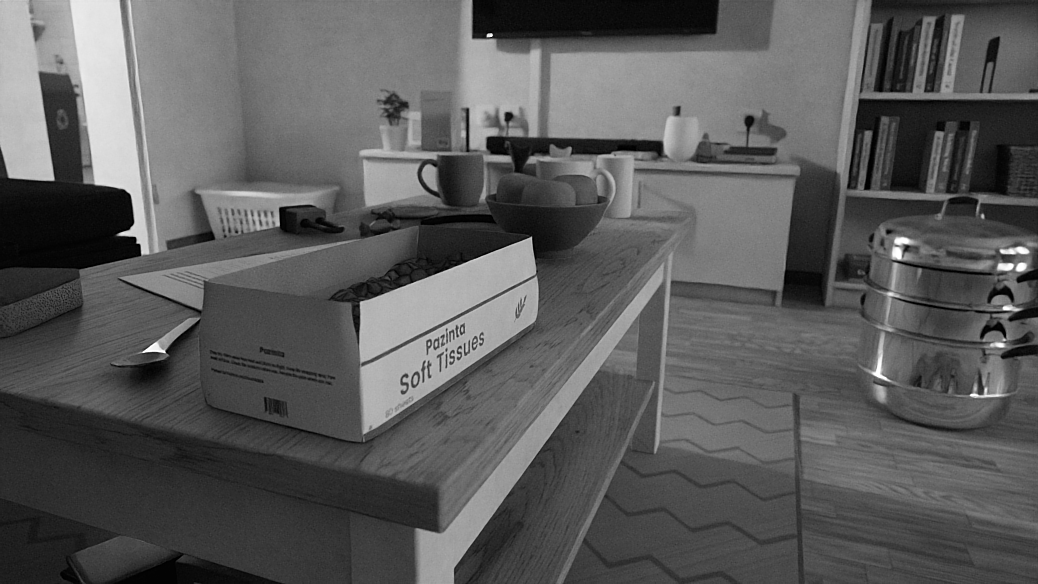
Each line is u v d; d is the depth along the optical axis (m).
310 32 3.109
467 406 0.403
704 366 1.739
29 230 1.465
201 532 0.436
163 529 0.449
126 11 2.723
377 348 0.354
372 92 3.066
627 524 1.056
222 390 0.387
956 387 1.351
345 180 3.219
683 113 2.620
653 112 2.658
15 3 3.416
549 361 0.478
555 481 0.898
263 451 0.349
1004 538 1.045
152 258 0.780
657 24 2.523
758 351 1.856
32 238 1.473
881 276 1.431
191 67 3.032
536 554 0.749
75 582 0.662
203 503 0.429
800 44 2.429
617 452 0.978
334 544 0.398
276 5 3.139
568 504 0.846
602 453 0.974
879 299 1.438
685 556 0.982
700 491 1.152
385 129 2.673
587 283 0.698
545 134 2.830
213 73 3.152
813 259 2.573
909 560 0.990
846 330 2.051
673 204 2.312
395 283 0.540
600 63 2.688
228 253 0.813
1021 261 1.286
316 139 3.225
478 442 0.359
